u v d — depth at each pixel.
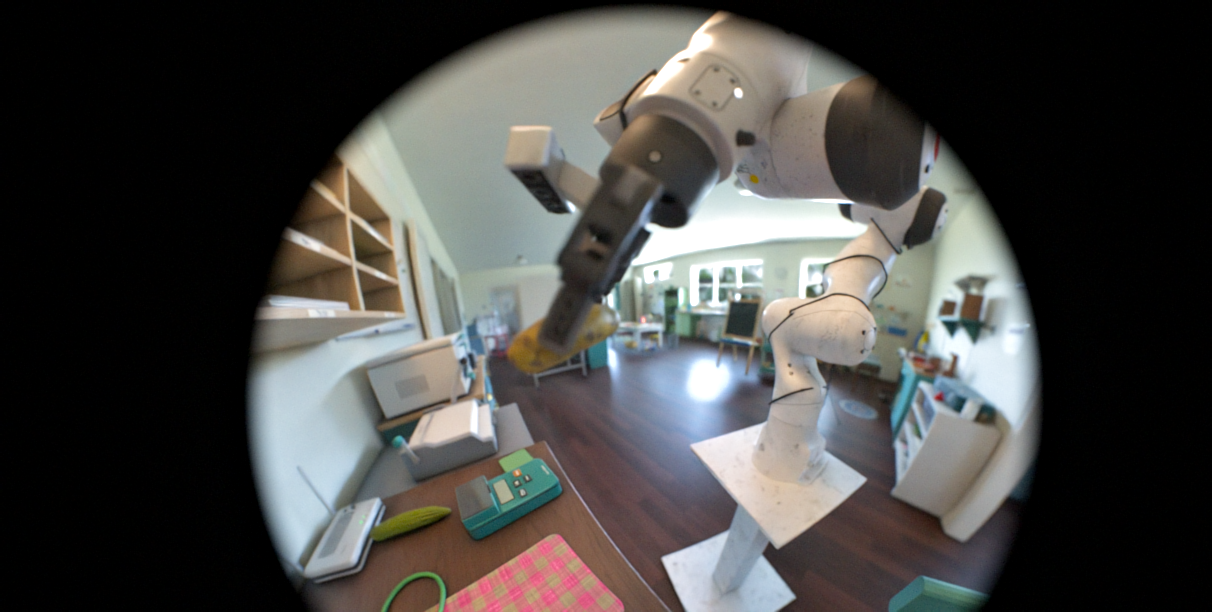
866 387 2.719
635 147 0.088
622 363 4.133
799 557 0.837
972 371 0.836
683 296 6.608
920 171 0.055
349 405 0.446
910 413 1.256
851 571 0.695
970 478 0.593
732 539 0.654
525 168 0.081
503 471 0.483
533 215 2.564
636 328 4.806
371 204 0.280
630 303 8.602
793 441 0.413
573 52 0.451
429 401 0.699
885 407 2.098
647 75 0.077
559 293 0.113
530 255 4.776
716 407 2.360
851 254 0.293
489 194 1.717
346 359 0.457
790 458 0.425
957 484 0.657
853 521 0.933
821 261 3.576
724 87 0.064
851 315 0.248
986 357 0.679
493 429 0.655
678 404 2.466
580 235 0.084
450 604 0.199
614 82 0.679
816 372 0.392
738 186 1.721
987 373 0.656
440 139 0.762
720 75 0.059
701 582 0.804
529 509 0.377
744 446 0.577
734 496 0.429
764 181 0.146
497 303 9.219
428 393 0.690
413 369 0.630
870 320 0.241
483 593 0.226
